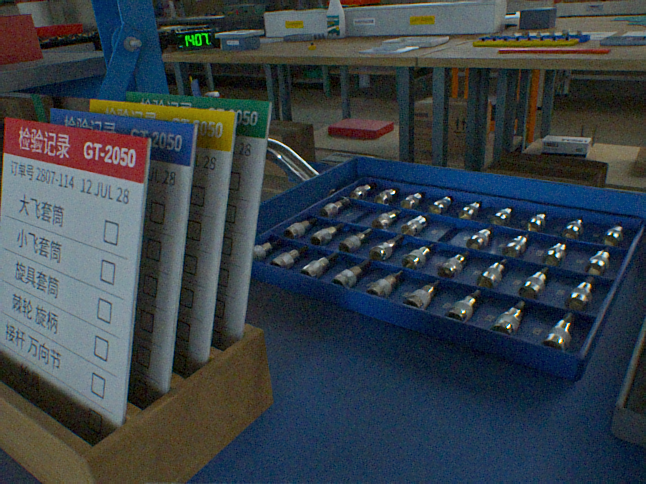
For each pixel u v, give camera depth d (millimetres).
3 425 239
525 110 2865
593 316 303
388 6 2439
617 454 231
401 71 1782
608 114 4088
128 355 204
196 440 233
